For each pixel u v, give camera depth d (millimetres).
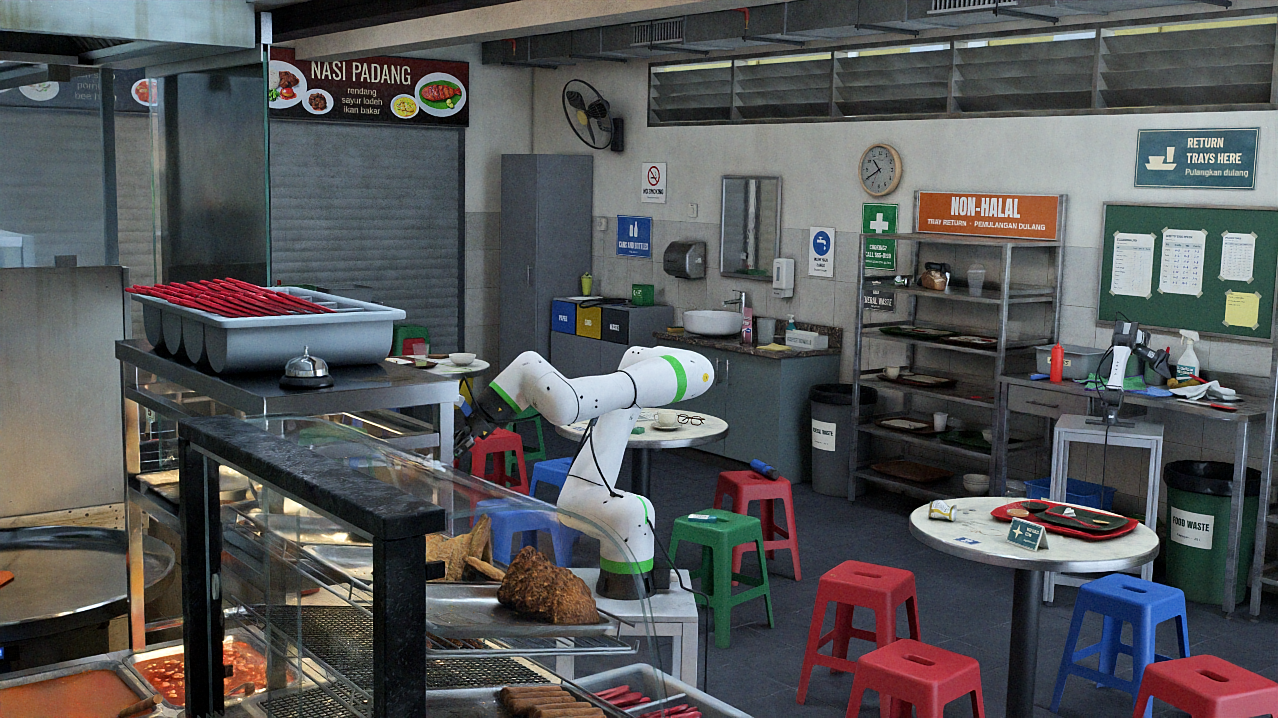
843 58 7771
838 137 7820
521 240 9760
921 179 7338
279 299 2161
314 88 9241
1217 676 3681
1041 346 6479
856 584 4427
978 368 7109
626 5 6089
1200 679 3633
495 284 10423
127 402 2543
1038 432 6828
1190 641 5241
